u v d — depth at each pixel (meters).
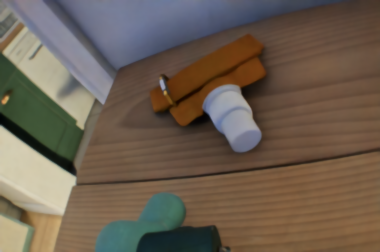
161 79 0.232
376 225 0.105
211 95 0.181
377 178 0.118
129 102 0.281
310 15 0.224
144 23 0.303
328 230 0.118
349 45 0.179
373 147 0.130
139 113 0.260
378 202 0.111
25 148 1.161
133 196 0.199
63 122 1.611
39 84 1.457
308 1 0.243
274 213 0.140
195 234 0.054
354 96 0.154
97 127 0.285
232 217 0.151
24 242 1.377
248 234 0.140
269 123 0.178
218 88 0.184
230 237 0.144
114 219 0.195
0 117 1.177
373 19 0.180
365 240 0.104
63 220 0.223
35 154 1.214
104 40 0.331
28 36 1.385
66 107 1.649
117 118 0.275
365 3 0.196
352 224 0.113
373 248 0.099
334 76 0.171
